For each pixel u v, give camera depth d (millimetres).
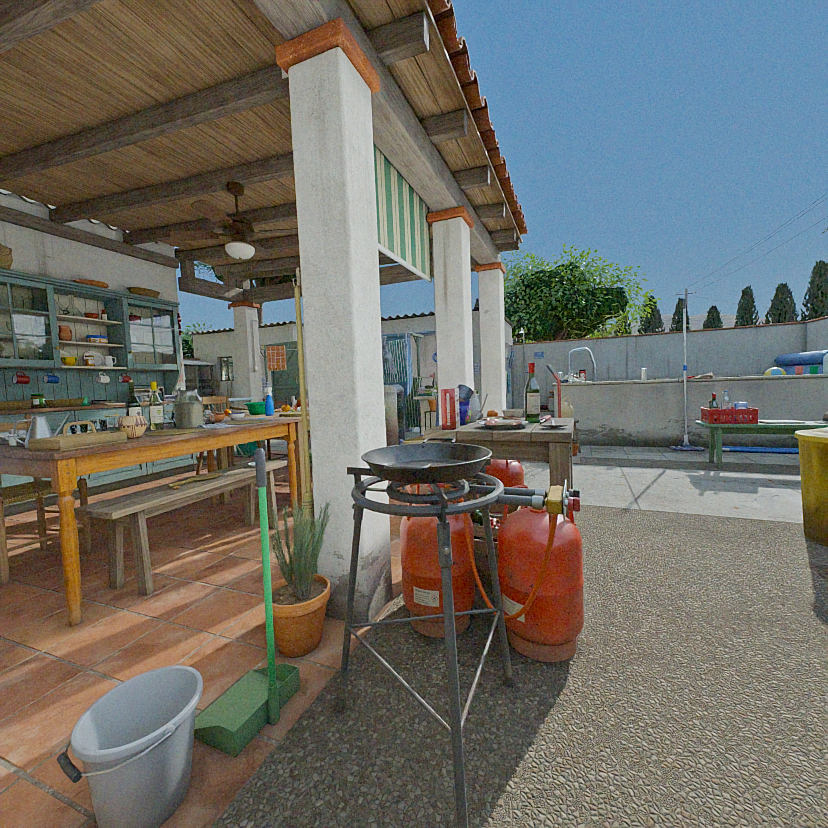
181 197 3304
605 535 2420
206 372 9775
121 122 2490
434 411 4869
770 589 1783
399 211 2626
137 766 867
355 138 1559
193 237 3133
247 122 2496
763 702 1188
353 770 1017
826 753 1036
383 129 2048
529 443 1670
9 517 3302
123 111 2433
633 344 8093
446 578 822
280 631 1419
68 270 4079
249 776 1016
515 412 2131
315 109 1524
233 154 2859
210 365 9472
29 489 2331
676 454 4755
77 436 1813
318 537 1509
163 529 2837
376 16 1756
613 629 1530
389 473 917
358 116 1586
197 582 2036
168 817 930
